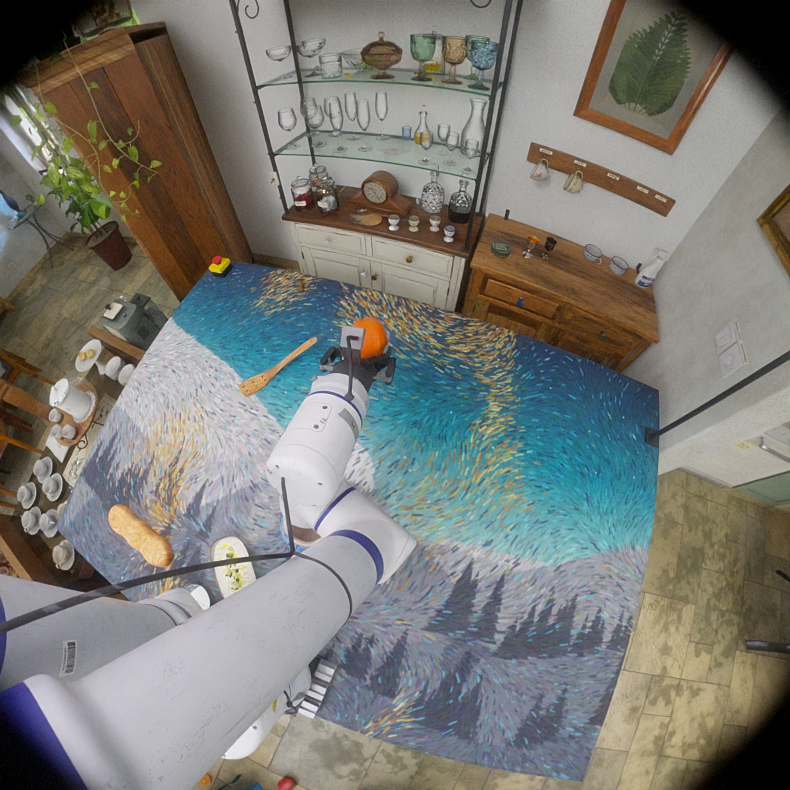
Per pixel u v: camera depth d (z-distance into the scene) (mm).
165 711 113
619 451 884
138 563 762
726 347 686
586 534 788
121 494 850
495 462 888
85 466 887
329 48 888
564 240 1326
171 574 194
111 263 2476
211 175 1447
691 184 810
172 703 119
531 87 815
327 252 1614
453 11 663
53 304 2490
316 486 397
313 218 1424
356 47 866
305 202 1396
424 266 1462
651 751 949
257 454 910
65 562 1014
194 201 1228
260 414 962
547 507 829
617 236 1191
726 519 1473
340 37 838
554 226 1322
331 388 490
